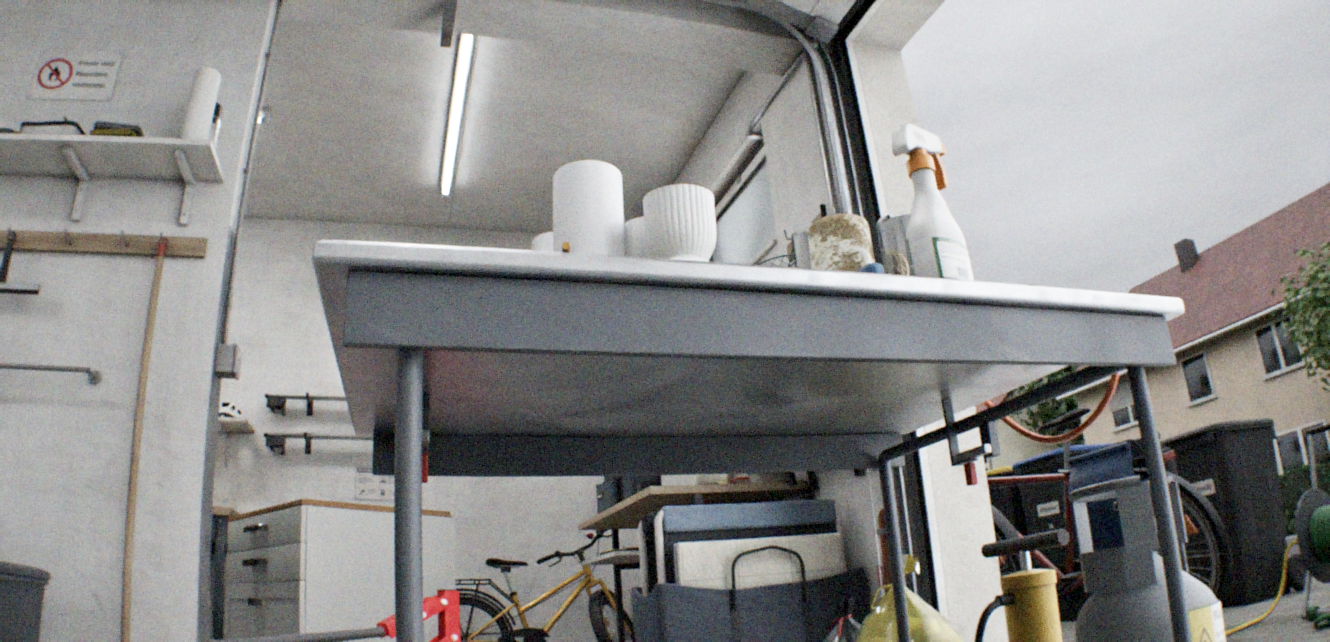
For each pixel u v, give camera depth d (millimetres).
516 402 1090
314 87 3531
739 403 1182
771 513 2585
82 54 2241
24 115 2119
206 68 2158
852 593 2498
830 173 2924
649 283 727
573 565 4553
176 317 2100
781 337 752
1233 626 2797
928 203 914
